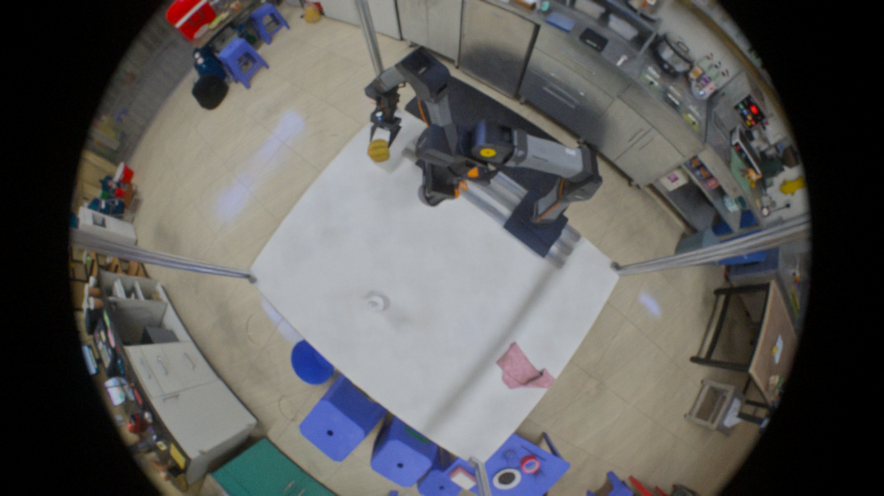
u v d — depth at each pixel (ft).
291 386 5.406
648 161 4.896
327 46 7.124
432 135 1.499
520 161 1.512
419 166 3.195
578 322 2.976
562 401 5.300
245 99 6.854
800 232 0.557
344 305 3.044
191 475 2.520
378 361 2.933
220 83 6.327
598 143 5.668
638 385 5.277
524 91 5.886
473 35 5.186
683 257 1.881
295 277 3.103
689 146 3.686
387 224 3.200
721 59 2.547
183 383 3.849
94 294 2.588
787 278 3.015
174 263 1.799
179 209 6.237
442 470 4.352
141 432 2.299
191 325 5.622
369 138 3.405
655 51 3.574
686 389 5.144
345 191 3.280
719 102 3.151
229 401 4.731
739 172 3.275
